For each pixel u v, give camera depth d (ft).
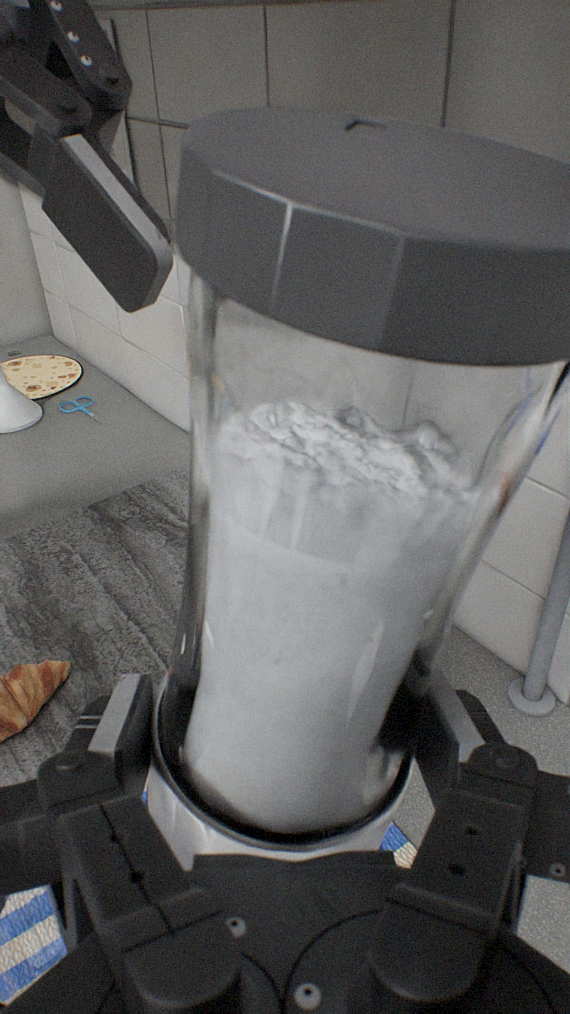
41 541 2.646
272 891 0.327
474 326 0.248
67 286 3.891
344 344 0.257
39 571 2.505
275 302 0.259
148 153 2.672
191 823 0.510
